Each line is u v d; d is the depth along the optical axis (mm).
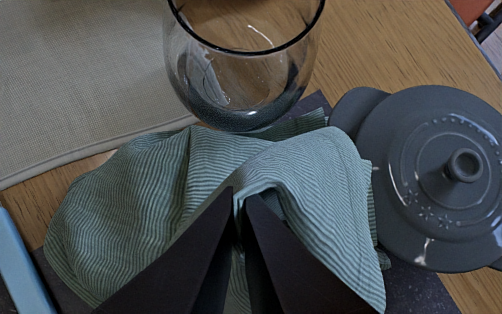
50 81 305
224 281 109
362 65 319
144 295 77
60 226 266
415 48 323
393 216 236
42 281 276
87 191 267
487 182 238
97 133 299
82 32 313
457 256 236
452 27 327
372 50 321
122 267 250
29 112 300
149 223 248
